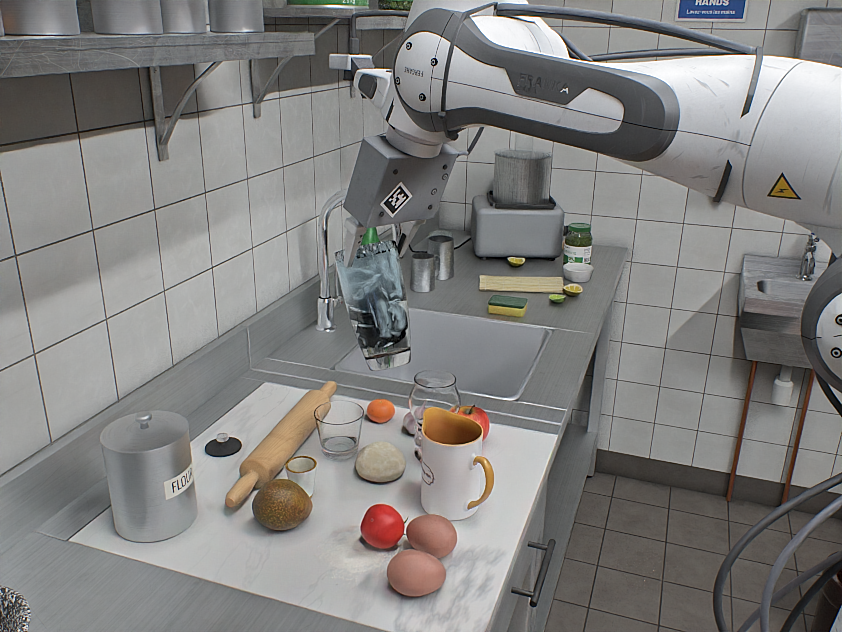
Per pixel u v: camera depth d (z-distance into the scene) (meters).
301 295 1.829
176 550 1.085
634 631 2.156
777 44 2.231
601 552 2.476
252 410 1.475
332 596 1.002
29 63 0.742
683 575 2.378
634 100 0.538
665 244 2.538
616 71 0.547
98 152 1.171
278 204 1.712
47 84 1.063
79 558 1.066
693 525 2.616
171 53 0.936
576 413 2.865
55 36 0.834
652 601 2.269
